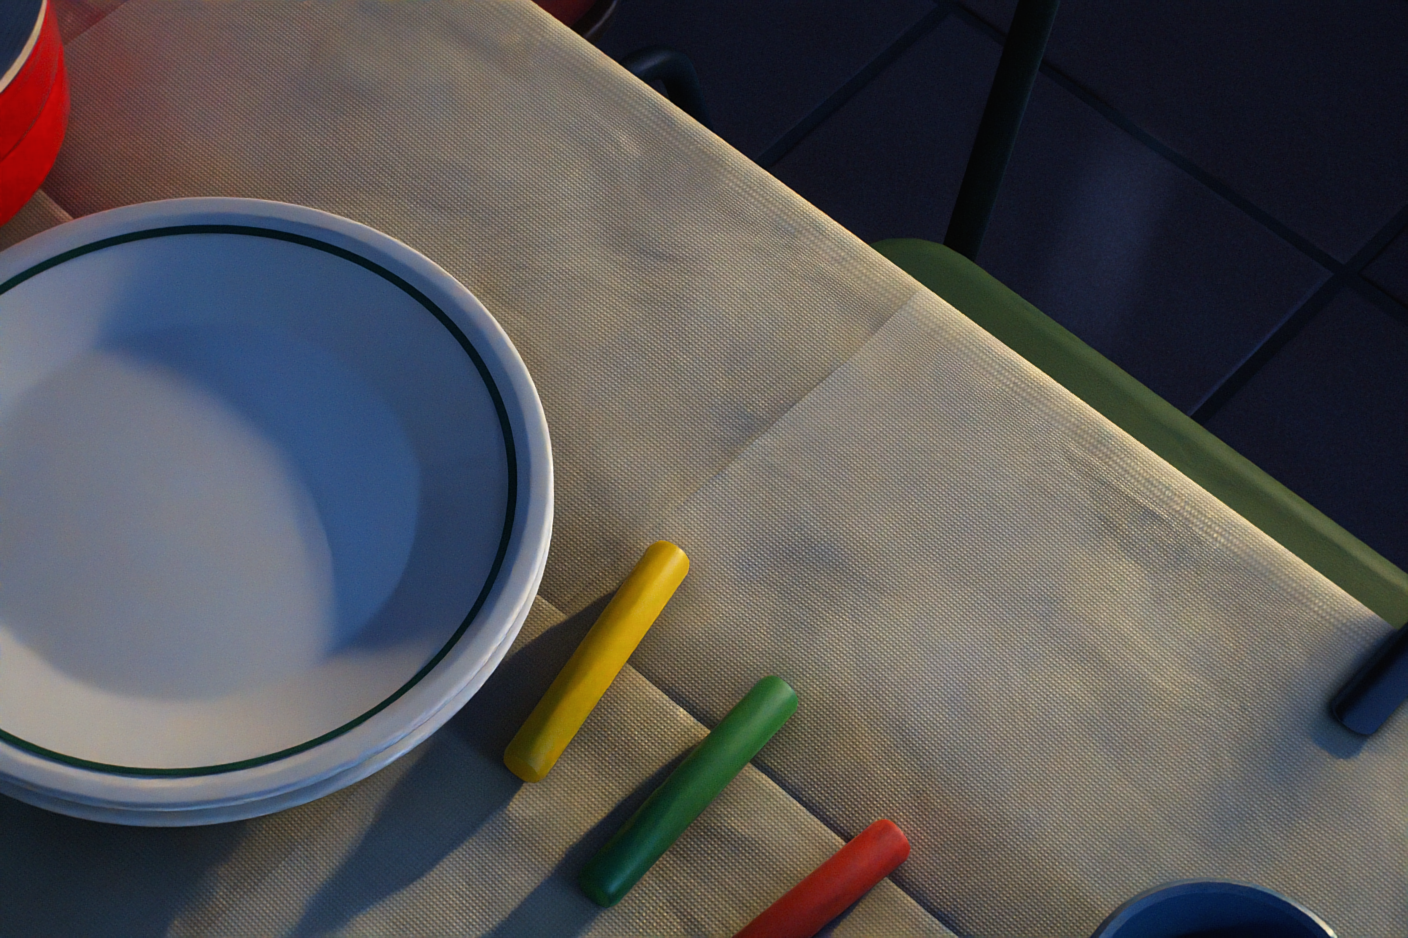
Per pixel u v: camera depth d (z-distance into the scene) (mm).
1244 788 908
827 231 1010
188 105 1031
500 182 1017
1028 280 1945
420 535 928
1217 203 1980
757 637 931
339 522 930
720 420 971
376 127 1028
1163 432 1327
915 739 914
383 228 1006
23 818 894
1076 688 924
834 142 1998
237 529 928
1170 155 2001
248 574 920
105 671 902
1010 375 982
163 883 884
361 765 885
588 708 907
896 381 980
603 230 1008
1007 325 1354
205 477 937
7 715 886
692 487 958
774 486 959
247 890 884
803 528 951
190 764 878
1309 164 1999
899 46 2043
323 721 887
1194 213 1975
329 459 942
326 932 878
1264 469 1876
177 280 969
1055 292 1941
